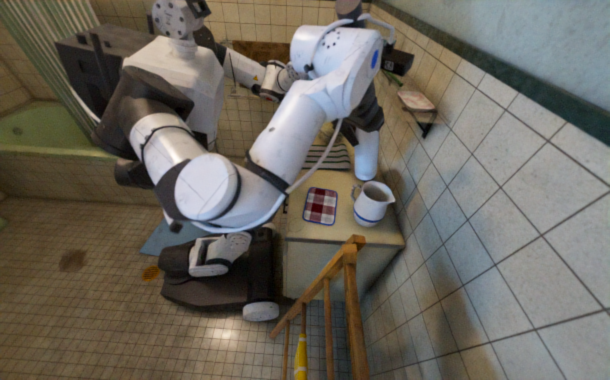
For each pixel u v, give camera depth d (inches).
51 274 56.09
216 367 44.34
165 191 10.42
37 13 37.05
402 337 29.79
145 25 61.30
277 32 60.69
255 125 81.77
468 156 20.21
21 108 74.87
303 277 40.96
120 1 57.81
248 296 47.13
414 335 26.99
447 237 22.29
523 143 15.30
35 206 71.00
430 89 26.99
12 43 66.55
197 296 47.47
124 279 55.85
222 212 9.26
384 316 35.86
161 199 10.34
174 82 18.41
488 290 17.27
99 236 64.19
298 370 24.70
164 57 19.78
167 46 21.79
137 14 59.60
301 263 36.87
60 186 68.49
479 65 19.47
